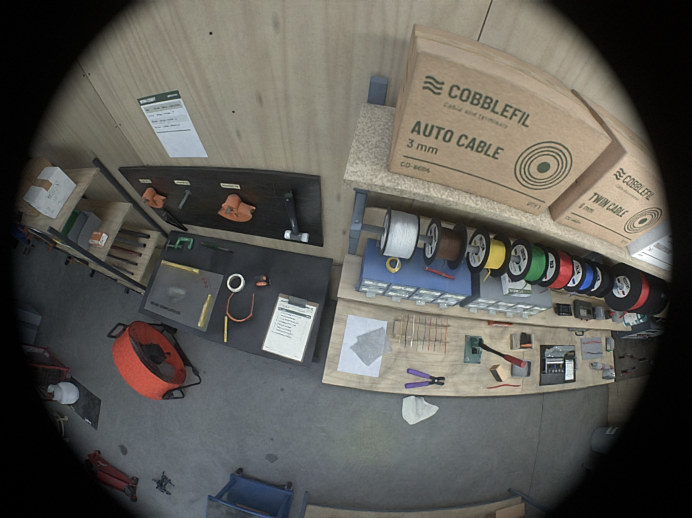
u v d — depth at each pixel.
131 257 1.344
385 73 0.441
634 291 0.539
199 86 0.502
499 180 0.312
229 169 0.812
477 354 1.142
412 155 0.323
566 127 0.192
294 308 1.260
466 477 1.466
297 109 0.570
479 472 1.477
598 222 0.303
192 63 0.432
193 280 1.297
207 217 1.160
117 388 1.639
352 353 1.156
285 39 0.388
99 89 0.448
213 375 1.847
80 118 0.545
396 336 1.142
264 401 1.788
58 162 0.806
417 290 0.941
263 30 0.366
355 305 1.264
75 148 0.708
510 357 0.814
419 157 0.323
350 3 0.303
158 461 1.385
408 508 1.358
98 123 0.587
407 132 0.290
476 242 0.666
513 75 0.193
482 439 1.631
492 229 0.866
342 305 1.262
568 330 1.194
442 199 0.353
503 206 0.353
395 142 0.313
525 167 0.273
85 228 0.928
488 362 1.131
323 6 0.314
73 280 2.094
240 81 0.494
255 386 1.840
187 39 0.366
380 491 1.451
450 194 0.354
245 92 0.526
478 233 0.660
